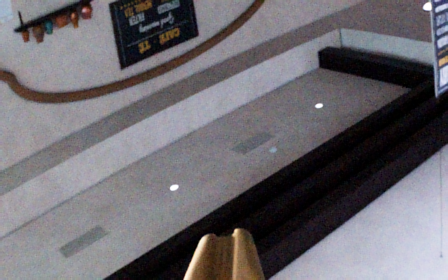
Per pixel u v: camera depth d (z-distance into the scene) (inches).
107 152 343.94
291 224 237.70
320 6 455.06
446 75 191.99
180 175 326.15
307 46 411.62
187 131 371.36
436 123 281.53
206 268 2.50
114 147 345.75
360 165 273.69
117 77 373.15
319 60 419.89
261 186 269.83
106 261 271.27
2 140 340.06
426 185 257.02
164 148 363.27
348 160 270.55
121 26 365.30
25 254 296.65
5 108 336.71
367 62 379.88
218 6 402.79
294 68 409.10
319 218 239.48
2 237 318.74
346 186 251.59
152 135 358.14
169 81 394.84
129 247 276.42
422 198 249.18
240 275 2.40
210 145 349.91
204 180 313.98
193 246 250.81
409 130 290.86
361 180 252.69
